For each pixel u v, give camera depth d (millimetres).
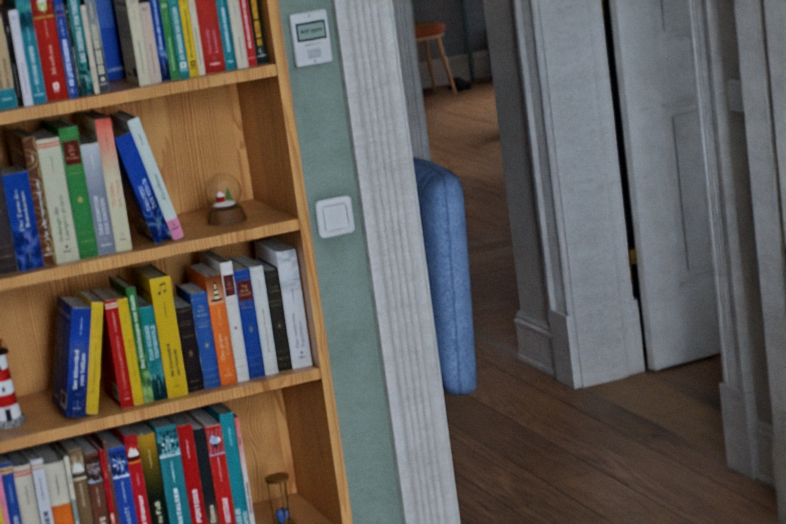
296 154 4118
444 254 5137
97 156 4016
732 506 5471
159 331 4120
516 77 6661
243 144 4394
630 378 6693
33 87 3946
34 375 4315
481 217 9383
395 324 4604
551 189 6531
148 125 4313
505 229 9076
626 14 6464
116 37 4155
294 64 4438
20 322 4286
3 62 3919
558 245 6568
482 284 8164
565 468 5930
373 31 4474
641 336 7021
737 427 5674
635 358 6728
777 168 4963
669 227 6654
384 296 4573
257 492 4539
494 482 5892
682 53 6576
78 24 3960
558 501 5675
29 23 3923
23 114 3914
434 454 4692
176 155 4345
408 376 4637
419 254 4595
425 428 4674
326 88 4473
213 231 4135
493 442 6240
